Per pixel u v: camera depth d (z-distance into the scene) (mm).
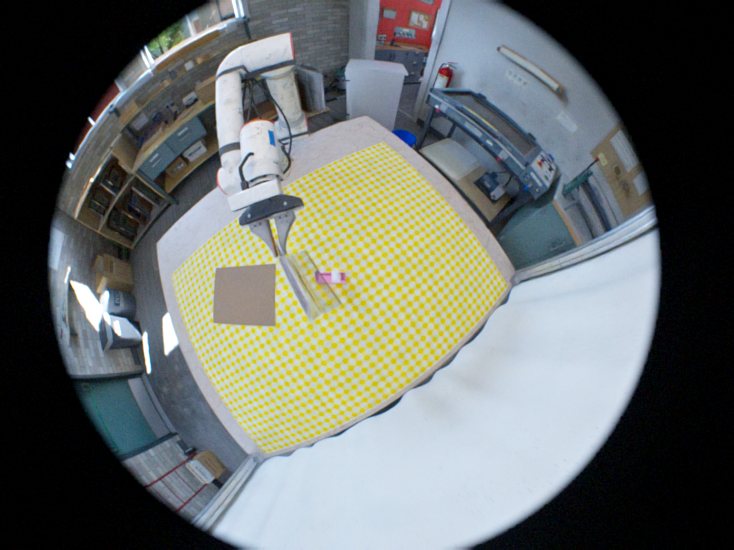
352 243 707
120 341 784
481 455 162
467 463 162
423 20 990
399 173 804
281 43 205
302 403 551
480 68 750
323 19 827
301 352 603
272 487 268
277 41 196
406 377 586
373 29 1020
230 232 711
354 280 672
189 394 1089
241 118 323
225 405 521
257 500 186
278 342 608
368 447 371
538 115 674
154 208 1507
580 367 131
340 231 719
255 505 159
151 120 765
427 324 637
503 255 717
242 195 245
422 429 348
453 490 121
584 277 275
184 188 1685
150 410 808
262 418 521
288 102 460
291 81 375
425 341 621
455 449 216
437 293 666
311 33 1023
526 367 278
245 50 187
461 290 671
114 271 997
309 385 572
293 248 697
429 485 161
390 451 325
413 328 633
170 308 612
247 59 214
